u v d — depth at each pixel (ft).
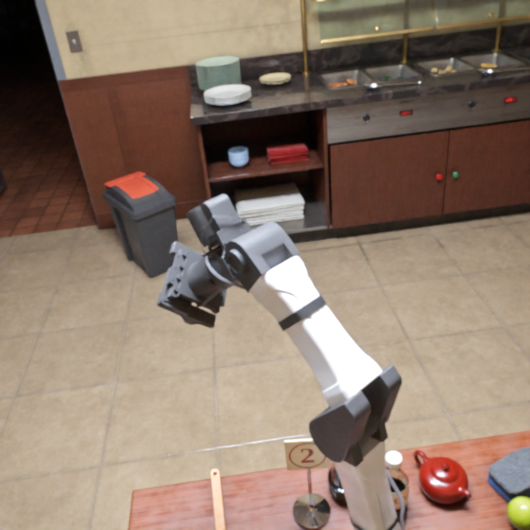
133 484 6.545
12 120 20.898
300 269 2.278
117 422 7.404
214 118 9.129
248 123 11.366
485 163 10.197
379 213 10.510
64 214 13.228
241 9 10.347
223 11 10.333
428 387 7.405
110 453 6.971
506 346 7.932
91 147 11.380
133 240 10.398
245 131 11.447
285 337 8.571
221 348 8.493
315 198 11.597
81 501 6.415
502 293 8.991
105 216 12.199
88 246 11.732
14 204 14.033
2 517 6.334
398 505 3.217
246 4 10.312
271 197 11.042
